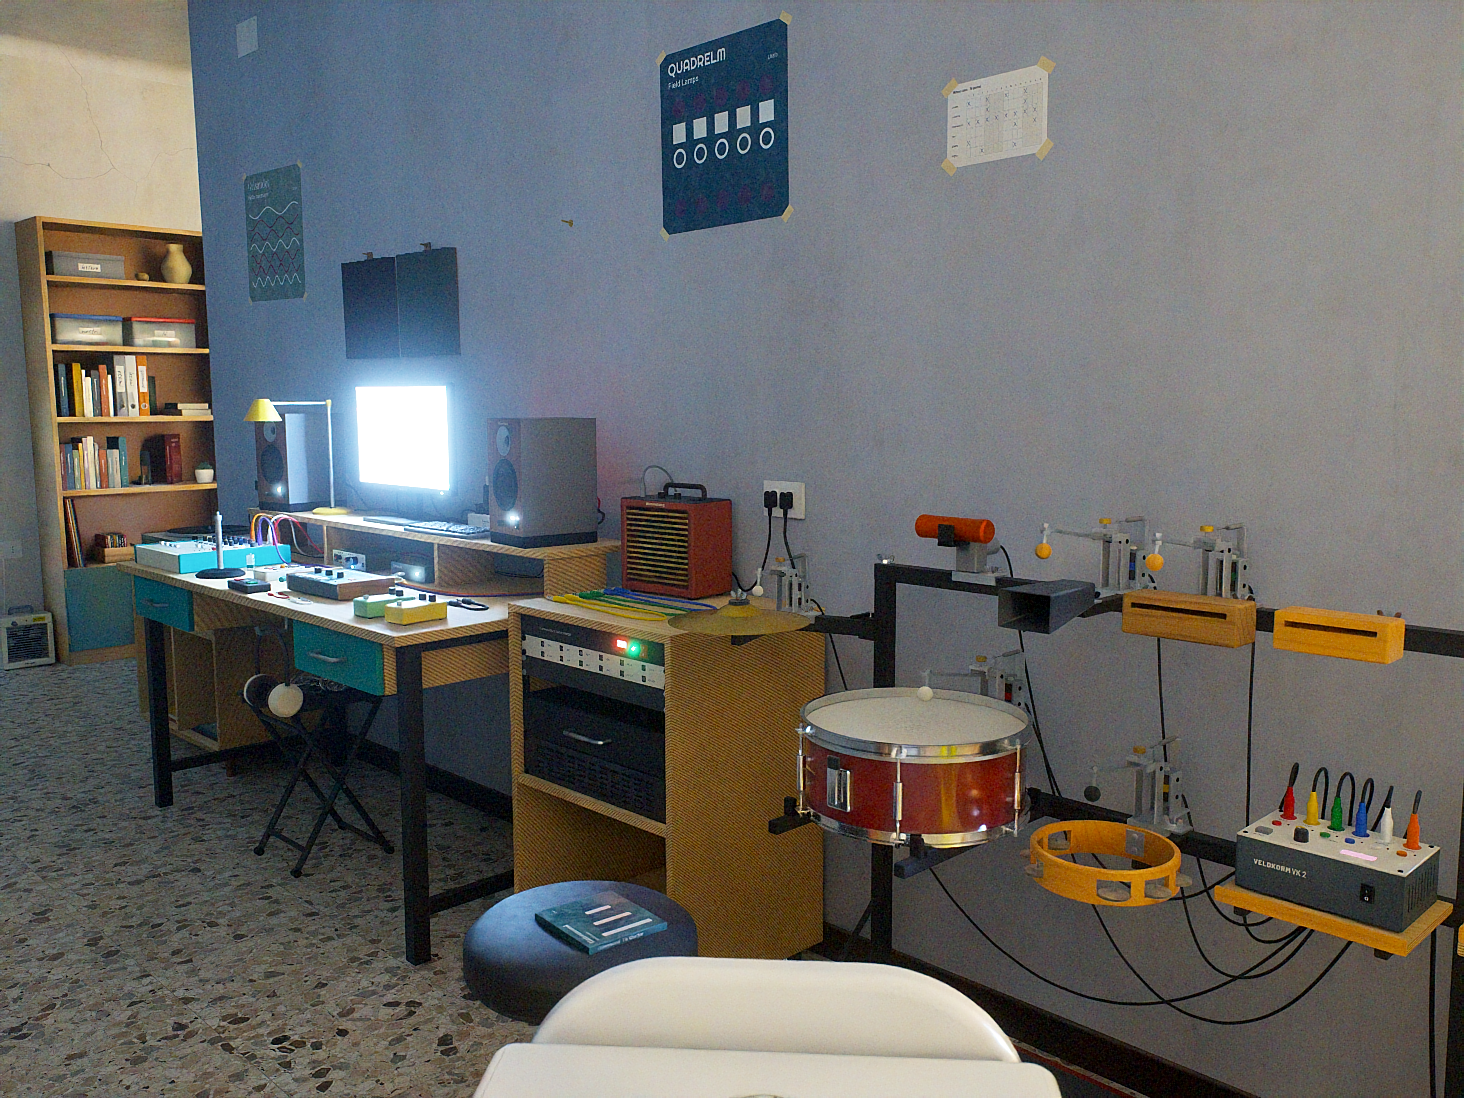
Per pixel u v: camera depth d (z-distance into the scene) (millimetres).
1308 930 1953
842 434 2541
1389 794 1628
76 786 3902
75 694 5102
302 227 4140
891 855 2327
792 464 2649
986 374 2281
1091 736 2193
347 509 3662
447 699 3752
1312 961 1953
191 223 6144
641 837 2972
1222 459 1981
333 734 4066
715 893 2430
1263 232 1906
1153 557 1674
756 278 2676
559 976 1562
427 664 2670
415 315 3652
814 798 1919
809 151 2538
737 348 2736
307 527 4318
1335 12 1808
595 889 1814
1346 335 1834
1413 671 1810
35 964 2688
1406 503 1797
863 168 2443
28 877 3171
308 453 3740
